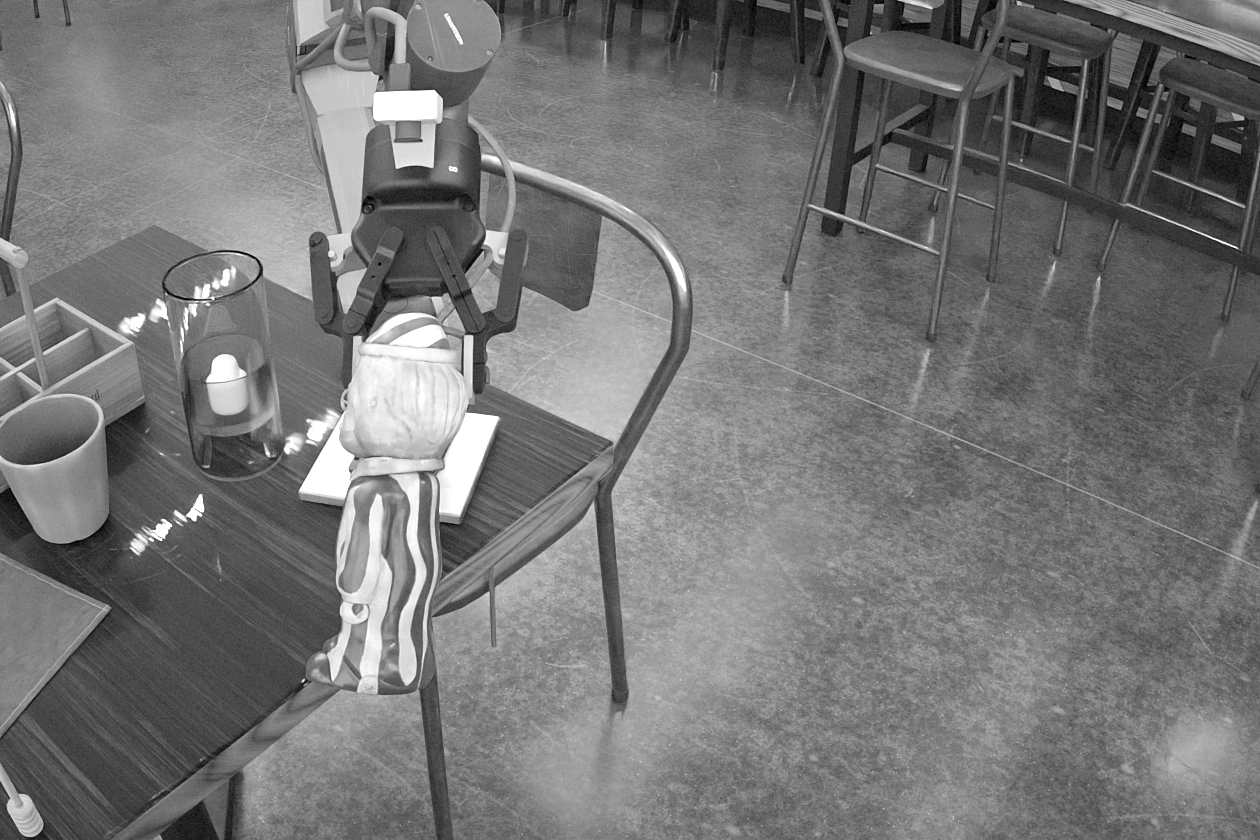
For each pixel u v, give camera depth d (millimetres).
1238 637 1931
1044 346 2793
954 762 1696
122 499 946
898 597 2012
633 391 2513
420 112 612
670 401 2489
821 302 2899
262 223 3122
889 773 1678
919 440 2420
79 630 808
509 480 1008
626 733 1728
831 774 1675
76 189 3313
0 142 3684
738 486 2257
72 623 813
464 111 704
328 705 1727
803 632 1931
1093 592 2036
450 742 1688
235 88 4110
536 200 1478
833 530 2160
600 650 1873
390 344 621
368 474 625
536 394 2482
